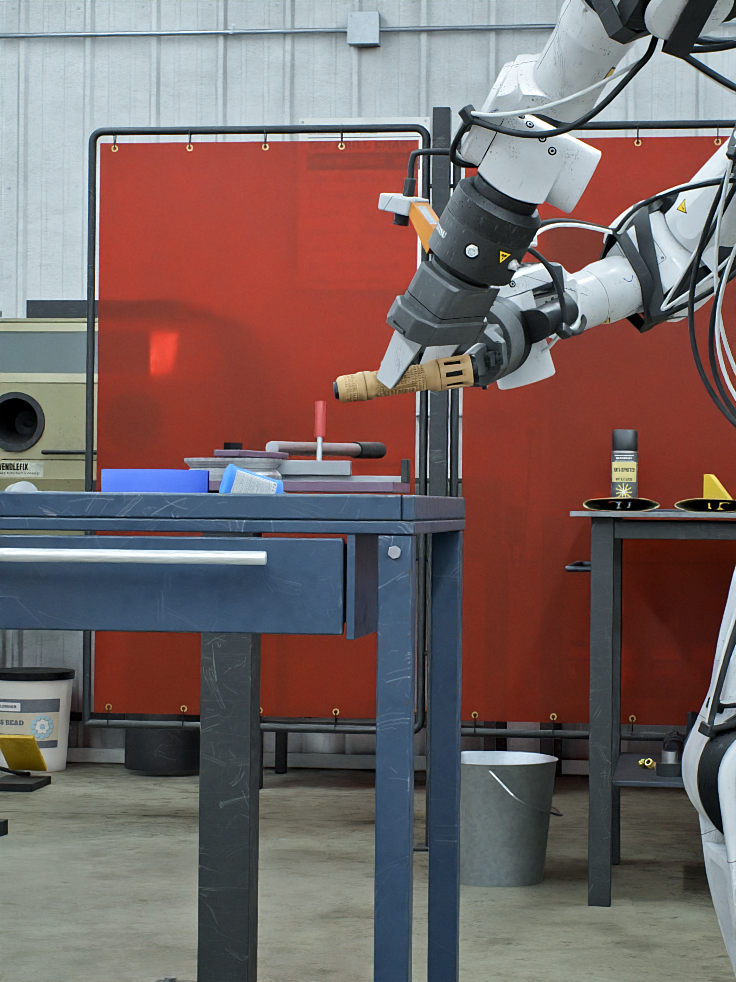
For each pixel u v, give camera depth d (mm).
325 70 7924
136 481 2510
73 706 8023
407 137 7862
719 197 2505
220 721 4094
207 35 7980
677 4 1989
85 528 2175
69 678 7742
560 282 2615
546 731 6020
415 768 7841
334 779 7578
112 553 2127
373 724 7259
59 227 8045
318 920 5004
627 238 2719
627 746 7749
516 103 2142
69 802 6934
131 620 2168
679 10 1996
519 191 2203
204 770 4097
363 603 2198
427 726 6047
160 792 7193
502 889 5434
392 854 2135
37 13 8062
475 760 5719
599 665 5220
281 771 7725
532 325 2523
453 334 2278
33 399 7407
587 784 7515
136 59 8013
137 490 2509
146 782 7448
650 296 2719
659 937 4849
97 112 8030
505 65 2167
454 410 6057
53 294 8045
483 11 7854
